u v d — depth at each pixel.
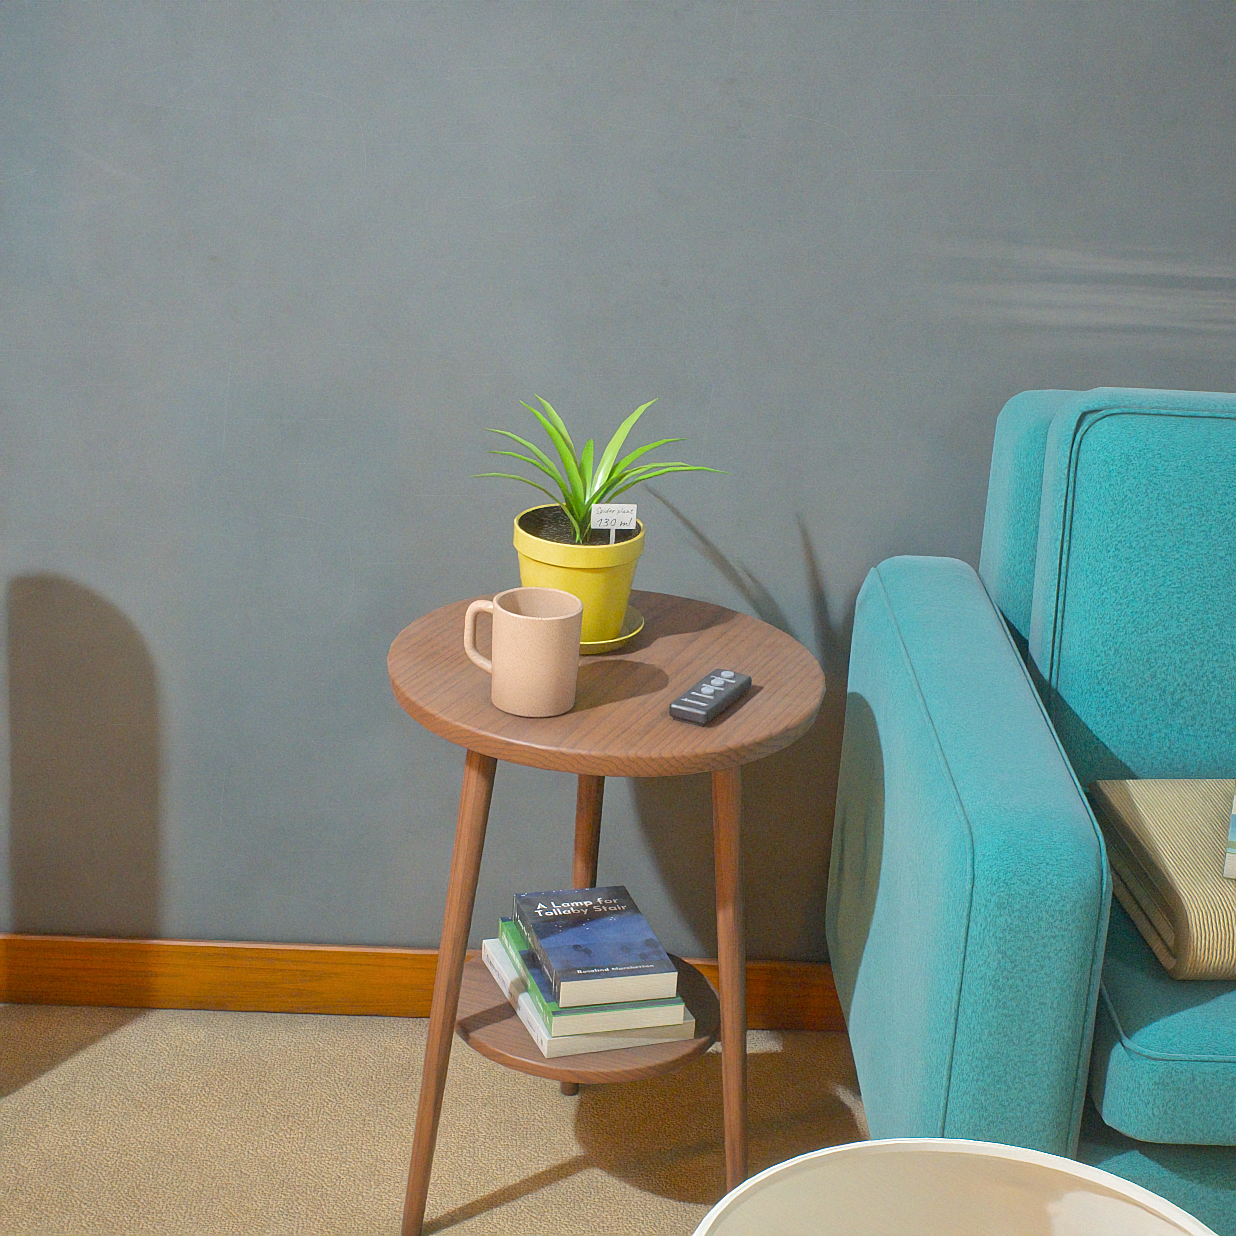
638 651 2.577
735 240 2.750
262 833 2.970
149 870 2.981
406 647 2.550
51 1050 2.937
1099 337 2.801
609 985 2.563
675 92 2.693
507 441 2.818
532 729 2.392
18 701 2.903
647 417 2.814
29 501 2.822
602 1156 2.809
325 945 3.016
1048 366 2.810
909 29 2.679
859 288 2.773
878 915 2.566
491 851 2.988
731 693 2.457
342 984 3.028
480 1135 2.832
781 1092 2.949
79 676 2.895
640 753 2.360
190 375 2.780
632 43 2.674
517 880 3.002
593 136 2.706
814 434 2.828
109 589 2.861
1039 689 2.614
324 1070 2.933
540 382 2.796
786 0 2.665
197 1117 2.831
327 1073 2.928
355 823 2.970
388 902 3.006
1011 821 2.213
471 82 2.682
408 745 2.938
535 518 2.608
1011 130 2.720
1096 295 2.785
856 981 2.651
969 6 2.673
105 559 2.848
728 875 2.536
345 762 2.943
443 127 2.697
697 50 2.679
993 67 2.696
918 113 2.710
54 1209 2.661
